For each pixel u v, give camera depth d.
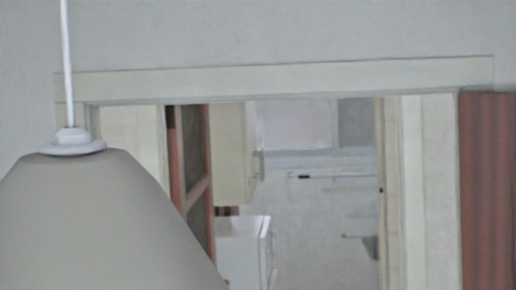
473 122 2.879
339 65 2.923
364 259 8.755
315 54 2.935
